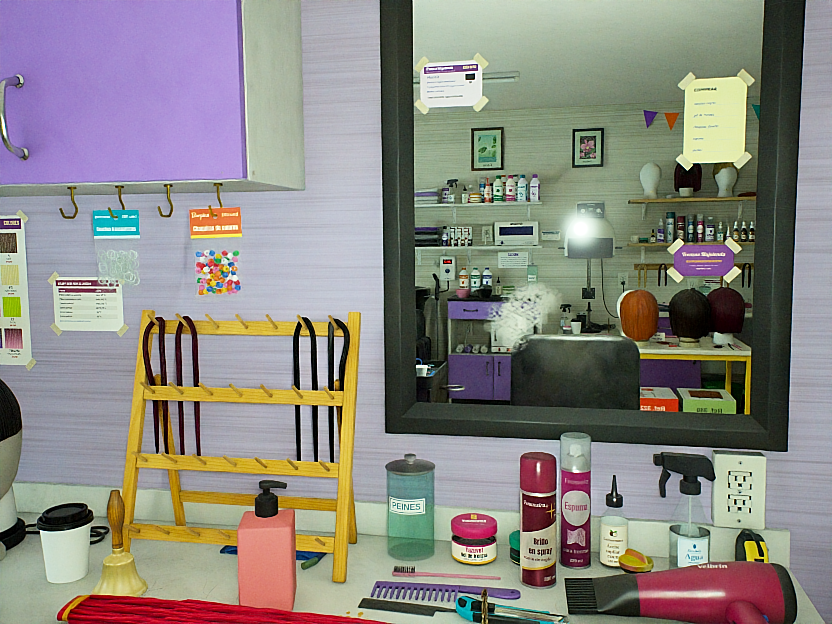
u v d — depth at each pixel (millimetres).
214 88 1148
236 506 1484
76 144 1204
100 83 1186
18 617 1145
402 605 1152
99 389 1543
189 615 1104
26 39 1205
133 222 1246
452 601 1170
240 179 1174
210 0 1137
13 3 1204
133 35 1167
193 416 1505
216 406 1493
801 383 1268
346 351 1284
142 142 1180
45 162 1218
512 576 1254
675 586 1082
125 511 1326
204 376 1492
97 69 1185
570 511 1273
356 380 1287
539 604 1159
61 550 1244
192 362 1495
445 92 1327
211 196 1455
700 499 1318
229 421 1490
